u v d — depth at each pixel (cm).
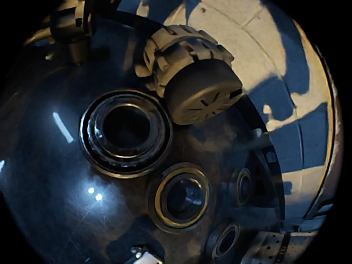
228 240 14.2
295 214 34.6
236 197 16.7
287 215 45.9
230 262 12.6
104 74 14.6
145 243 9.6
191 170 14.1
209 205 13.4
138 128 14.8
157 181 11.5
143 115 11.7
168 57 8.7
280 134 25.7
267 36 8.8
